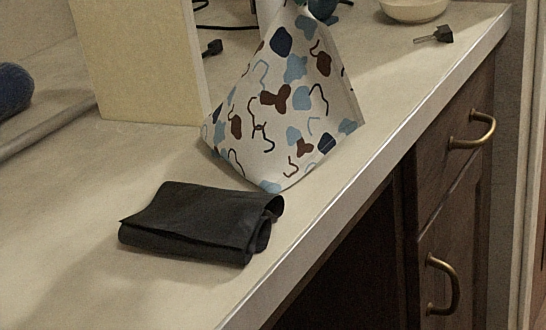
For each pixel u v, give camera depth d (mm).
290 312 1007
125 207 608
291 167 603
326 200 573
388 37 916
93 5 712
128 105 765
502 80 1043
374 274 867
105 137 749
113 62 741
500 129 1085
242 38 999
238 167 611
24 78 833
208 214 531
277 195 554
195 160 671
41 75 972
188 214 539
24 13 1049
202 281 497
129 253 542
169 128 748
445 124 845
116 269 525
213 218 526
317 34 603
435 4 915
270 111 596
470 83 910
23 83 830
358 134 673
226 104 630
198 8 1170
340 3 1092
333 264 901
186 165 664
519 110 1051
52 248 564
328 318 963
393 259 835
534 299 1524
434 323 956
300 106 605
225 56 937
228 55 939
